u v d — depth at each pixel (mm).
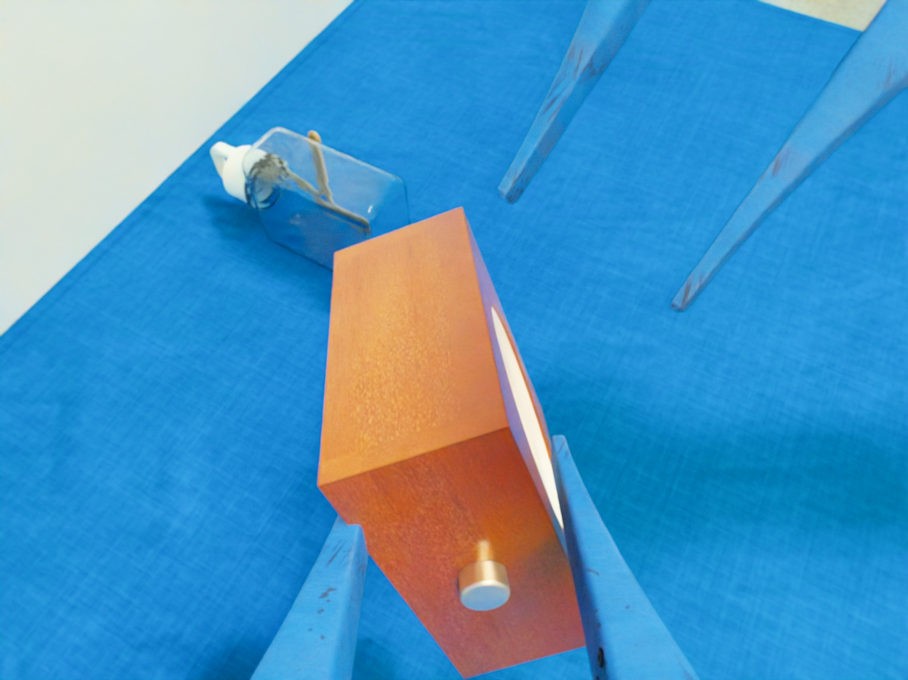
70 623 435
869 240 612
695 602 449
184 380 527
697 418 518
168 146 621
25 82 477
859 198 638
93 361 534
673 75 725
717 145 671
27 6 457
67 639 430
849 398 529
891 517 481
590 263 593
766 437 511
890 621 445
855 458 503
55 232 551
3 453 493
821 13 1348
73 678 419
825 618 445
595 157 660
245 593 447
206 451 497
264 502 478
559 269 589
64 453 494
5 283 529
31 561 455
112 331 548
